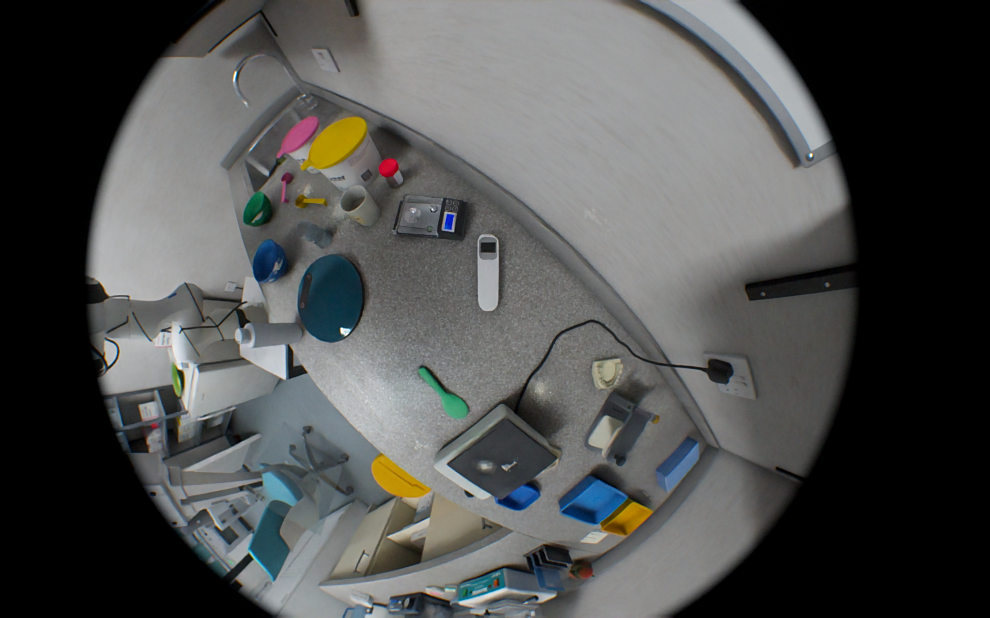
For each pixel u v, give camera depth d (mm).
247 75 261
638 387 364
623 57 70
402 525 711
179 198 298
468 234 416
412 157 447
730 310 129
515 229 417
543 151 226
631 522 266
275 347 558
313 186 442
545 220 355
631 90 89
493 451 275
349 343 383
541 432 355
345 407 361
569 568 244
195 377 385
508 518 312
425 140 387
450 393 370
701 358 218
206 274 628
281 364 549
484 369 377
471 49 142
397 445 350
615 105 111
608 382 354
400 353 381
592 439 335
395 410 363
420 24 127
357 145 316
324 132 325
